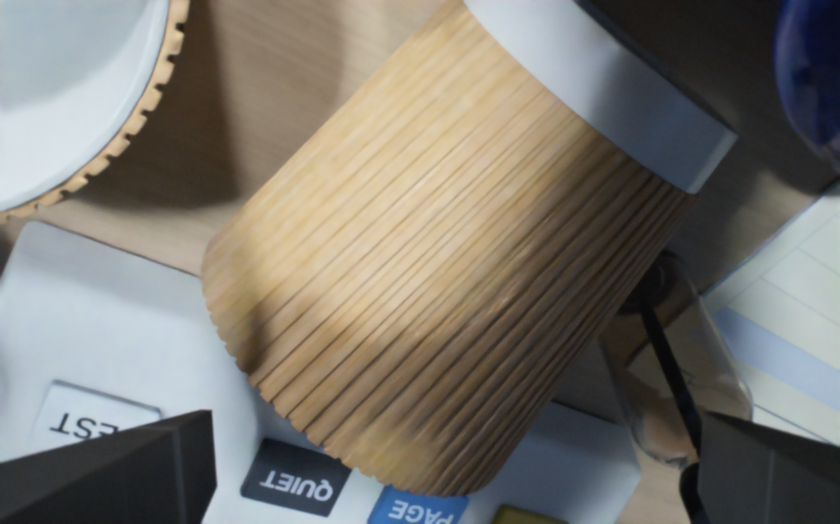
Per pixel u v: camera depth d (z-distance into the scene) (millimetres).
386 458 205
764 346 348
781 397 372
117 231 278
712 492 99
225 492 298
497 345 199
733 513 94
